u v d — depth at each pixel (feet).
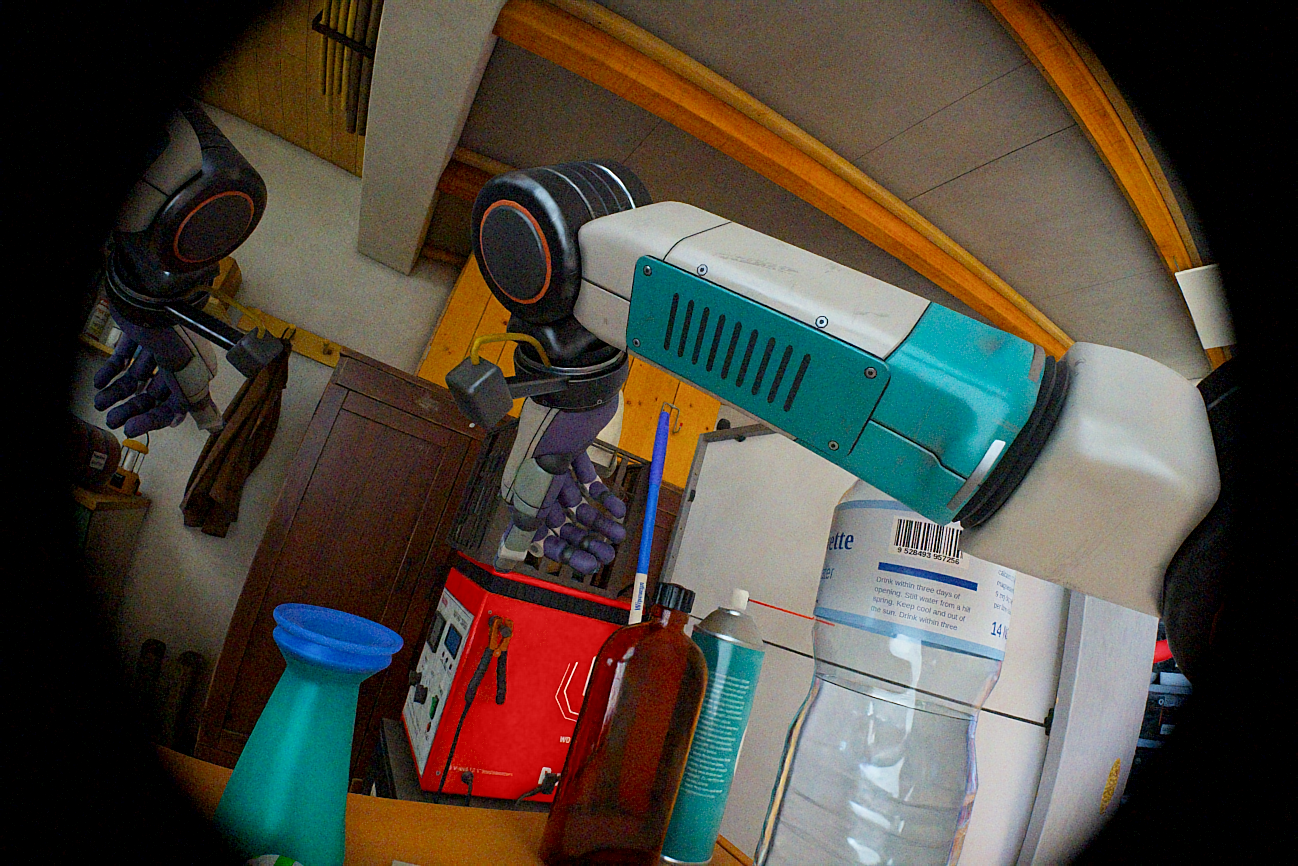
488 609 3.048
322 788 0.754
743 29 3.523
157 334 0.861
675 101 3.865
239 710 4.360
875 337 0.536
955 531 0.805
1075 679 1.451
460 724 2.737
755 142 4.289
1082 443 0.435
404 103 4.060
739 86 4.072
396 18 3.234
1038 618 1.670
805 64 3.759
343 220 6.906
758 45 3.647
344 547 5.030
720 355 0.649
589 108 4.496
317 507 4.929
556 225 0.685
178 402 1.107
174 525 5.599
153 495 5.493
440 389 5.608
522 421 0.983
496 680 3.033
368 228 6.274
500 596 3.098
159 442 5.573
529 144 5.046
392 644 0.879
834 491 2.686
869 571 0.847
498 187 0.709
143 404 1.054
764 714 2.484
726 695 1.338
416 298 7.389
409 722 3.440
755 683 1.391
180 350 0.926
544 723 3.161
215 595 5.778
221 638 5.760
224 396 6.016
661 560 6.979
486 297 5.977
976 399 0.495
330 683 0.793
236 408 5.884
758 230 6.155
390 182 5.216
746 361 0.630
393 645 0.858
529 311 0.798
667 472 7.105
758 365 0.623
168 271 0.721
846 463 0.621
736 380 0.652
